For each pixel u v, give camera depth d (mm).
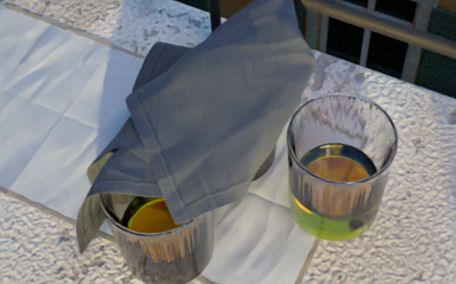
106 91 745
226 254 650
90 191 575
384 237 653
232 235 659
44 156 708
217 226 664
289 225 662
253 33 633
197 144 587
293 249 650
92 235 615
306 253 648
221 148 581
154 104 616
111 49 772
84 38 781
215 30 669
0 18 799
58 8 804
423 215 662
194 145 587
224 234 660
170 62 744
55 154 709
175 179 574
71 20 795
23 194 689
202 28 782
